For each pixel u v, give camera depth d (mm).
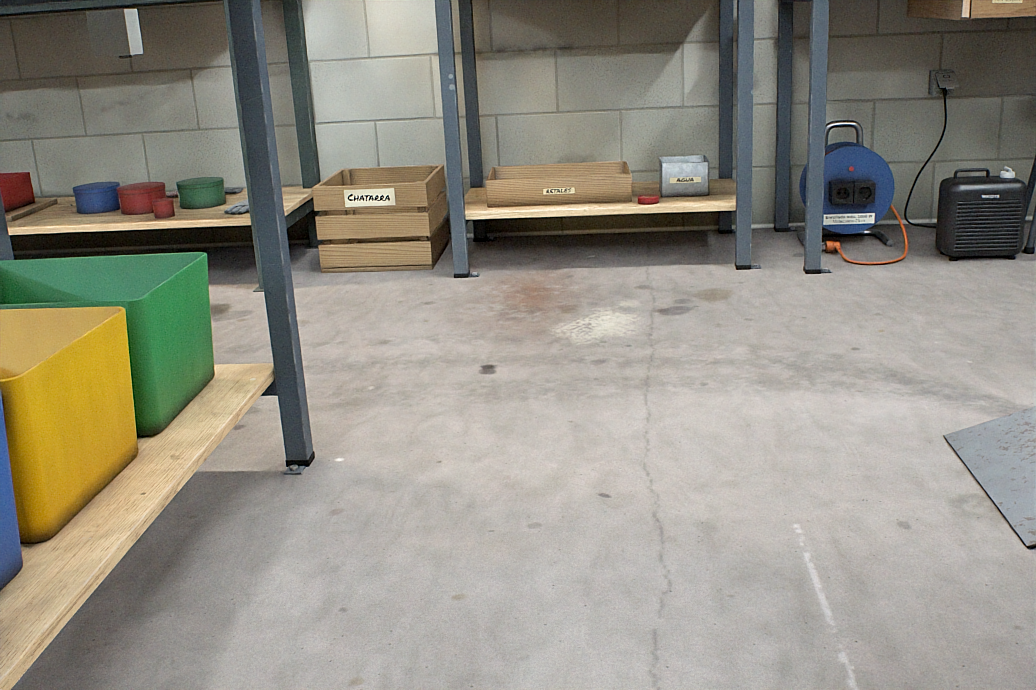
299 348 1795
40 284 1742
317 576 1475
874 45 3246
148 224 3041
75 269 1731
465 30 3265
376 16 3341
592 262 3128
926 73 3259
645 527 1561
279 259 1716
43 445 1201
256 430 2005
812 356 2238
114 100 3494
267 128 1651
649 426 1924
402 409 2071
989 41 3213
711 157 3397
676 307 2638
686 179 3058
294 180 3532
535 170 3285
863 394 2016
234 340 2569
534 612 1360
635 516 1596
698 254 3155
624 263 3096
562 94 3372
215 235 3615
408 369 2296
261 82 1628
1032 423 1723
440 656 1278
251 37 1606
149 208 3180
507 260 3208
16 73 3491
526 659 1263
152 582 1480
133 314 1448
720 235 3383
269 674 1259
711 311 2590
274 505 1695
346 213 3448
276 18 3367
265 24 3376
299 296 2934
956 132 3308
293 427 1810
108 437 1360
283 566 1506
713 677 1209
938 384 2045
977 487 1622
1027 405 1920
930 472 1681
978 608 1309
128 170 3567
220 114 3481
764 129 3355
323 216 3122
